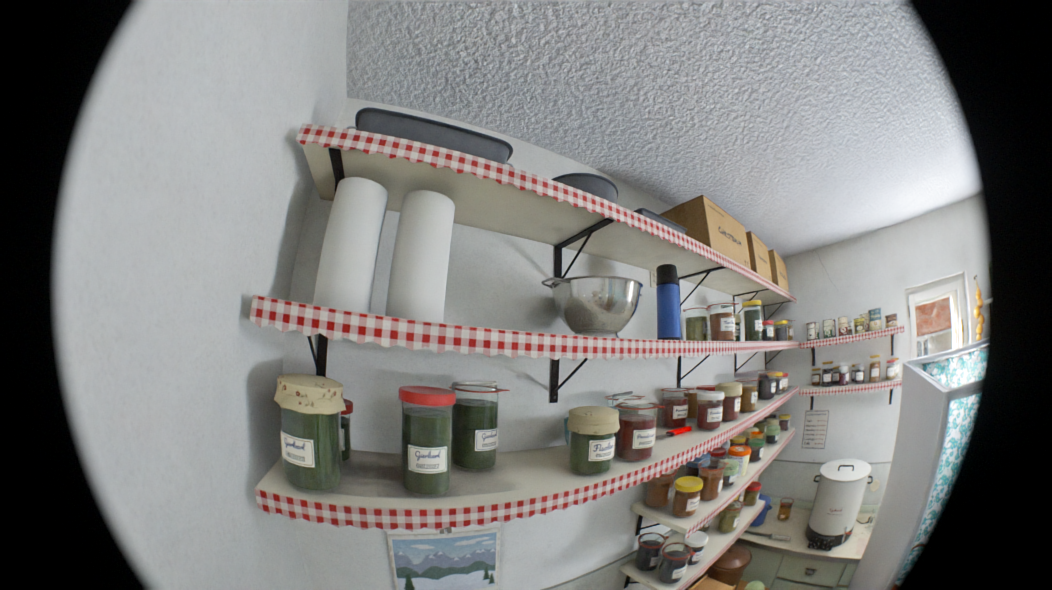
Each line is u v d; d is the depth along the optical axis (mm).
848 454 808
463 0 418
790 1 227
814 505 746
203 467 157
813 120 489
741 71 465
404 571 506
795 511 982
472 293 733
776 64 396
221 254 238
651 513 760
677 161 881
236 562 145
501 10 446
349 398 562
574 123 784
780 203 962
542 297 819
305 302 550
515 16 461
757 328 1016
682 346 674
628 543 820
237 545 167
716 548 732
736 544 926
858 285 980
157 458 80
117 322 59
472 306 728
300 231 557
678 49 474
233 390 272
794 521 892
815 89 392
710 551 727
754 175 841
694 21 390
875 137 373
